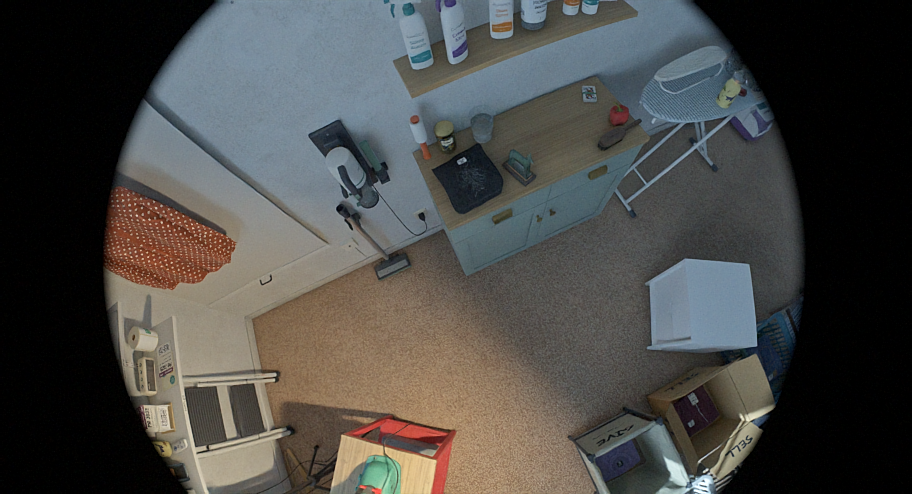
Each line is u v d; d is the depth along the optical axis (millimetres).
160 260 1057
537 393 1706
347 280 2093
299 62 827
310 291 2106
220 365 1657
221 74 748
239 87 806
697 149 2042
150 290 1359
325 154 1149
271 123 957
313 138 1062
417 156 1334
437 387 1792
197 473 976
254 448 1607
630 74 1454
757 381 1240
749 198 1871
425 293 1986
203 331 1639
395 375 1847
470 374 1790
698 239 1842
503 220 1306
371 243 1763
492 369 1782
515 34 911
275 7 669
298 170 1182
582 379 1694
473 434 1683
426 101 1151
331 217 1529
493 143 1301
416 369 1841
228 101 825
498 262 1984
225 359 1715
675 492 1107
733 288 1297
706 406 1458
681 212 1915
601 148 1211
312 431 1802
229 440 1469
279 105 916
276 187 1206
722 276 1322
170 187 929
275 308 2104
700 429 1433
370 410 1800
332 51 842
